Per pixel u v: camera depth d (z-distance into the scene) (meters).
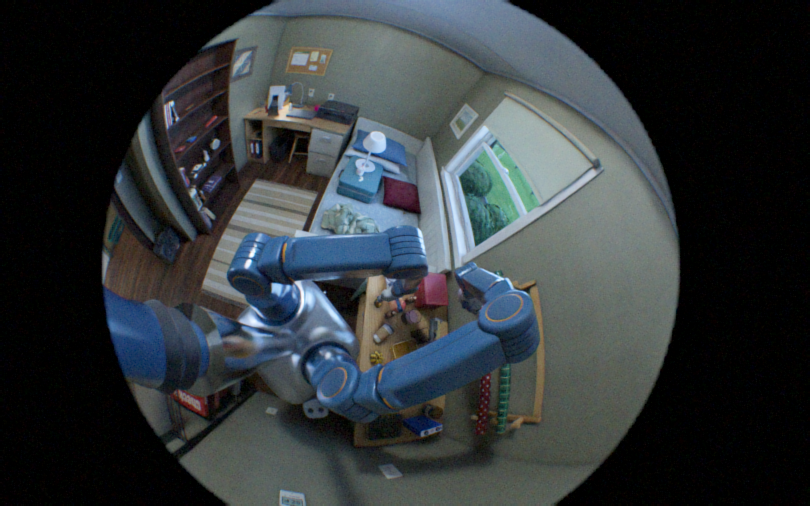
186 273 1.012
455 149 1.505
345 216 1.216
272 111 1.230
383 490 0.285
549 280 0.574
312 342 0.438
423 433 0.607
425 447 0.644
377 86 1.440
